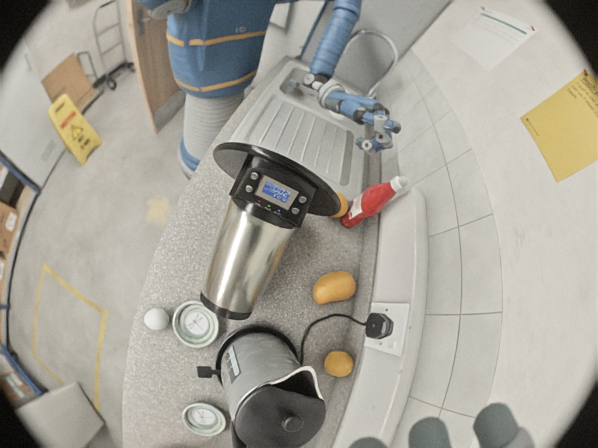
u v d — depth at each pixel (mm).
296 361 255
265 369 205
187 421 240
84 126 802
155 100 1032
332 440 284
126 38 922
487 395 106
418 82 464
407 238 332
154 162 1226
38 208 657
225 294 277
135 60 624
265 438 140
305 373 206
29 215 584
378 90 777
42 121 443
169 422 232
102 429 412
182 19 335
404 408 208
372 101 365
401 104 547
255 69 777
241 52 605
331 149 612
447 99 339
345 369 341
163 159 1260
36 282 537
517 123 156
